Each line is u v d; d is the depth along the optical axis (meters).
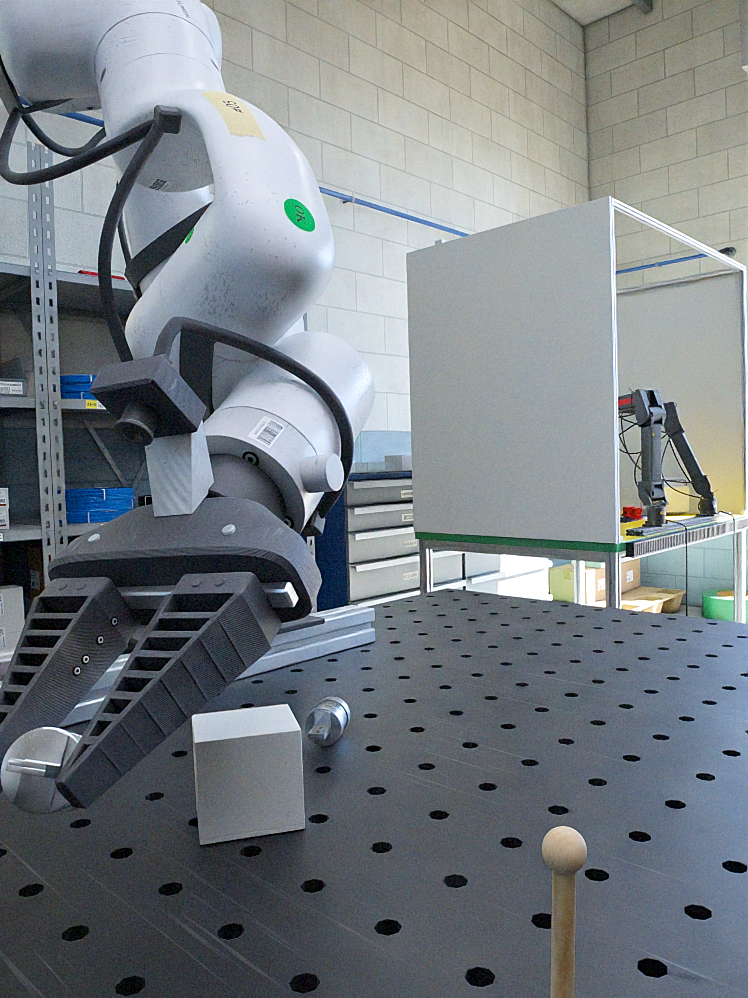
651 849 0.395
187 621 0.287
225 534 0.311
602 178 5.314
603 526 2.231
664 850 0.393
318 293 0.401
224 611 0.283
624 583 4.891
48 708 0.292
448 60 4.229
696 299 3.154
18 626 2.211
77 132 2.701
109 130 0.465
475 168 4.419
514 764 0.515
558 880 0.201
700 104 4.794
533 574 3.862
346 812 0.451
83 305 2.643
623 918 0.335
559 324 2.295
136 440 0.323
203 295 0.389
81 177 2.717
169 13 0.479
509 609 1.046
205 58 0.482
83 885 0.374
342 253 3.661
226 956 0.317
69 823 0.442
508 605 1.075
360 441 3.767
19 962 0.313
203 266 0.382
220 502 0.336
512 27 4.685
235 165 0.377
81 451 2.740
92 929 0.337
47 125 2.622
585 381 2.245
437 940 0.325
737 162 4.659
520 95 4.753
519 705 0.639
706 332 3.133
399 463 3.366
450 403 2.611
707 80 4.751
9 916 0.347
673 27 4.879
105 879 0.380
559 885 0.201
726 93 4.674
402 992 0.292
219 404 0.438
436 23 4.149
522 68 4.768
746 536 4.764
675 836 0.407
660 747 0.535
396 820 0.439
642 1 4.867
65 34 0.481
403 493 3.142
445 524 2.658
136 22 0.471
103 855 0.404
